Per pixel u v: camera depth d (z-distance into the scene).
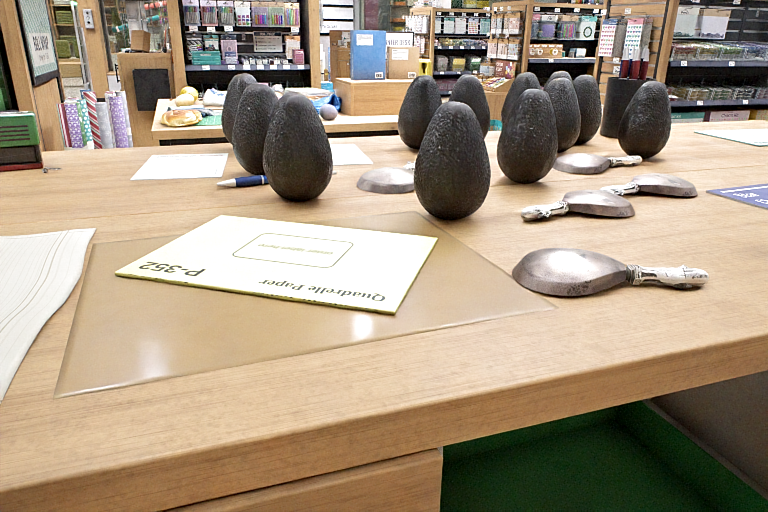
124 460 0.223
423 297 0.364
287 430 0.241
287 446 0.243
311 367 0.287
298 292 0.361
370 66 2.316
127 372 0.280
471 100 0.811
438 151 0.480
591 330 0.327
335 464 0.255
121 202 0.557
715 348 0.315
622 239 0.475
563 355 0.301
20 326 0.315
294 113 0.525
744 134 0.993
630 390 0.304
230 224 0.487
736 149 0.872
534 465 0.714
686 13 3.687
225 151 0.801
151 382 0.272
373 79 2.340
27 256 0.419
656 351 0.306
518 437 0.748
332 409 0.255
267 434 0.239
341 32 8.509
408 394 0.266
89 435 0.236
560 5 5.416
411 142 0.814
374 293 0.361
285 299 0.358
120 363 0.287
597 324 0.334
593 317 0.342
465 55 7.015
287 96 0.529
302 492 0.249
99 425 0.242
